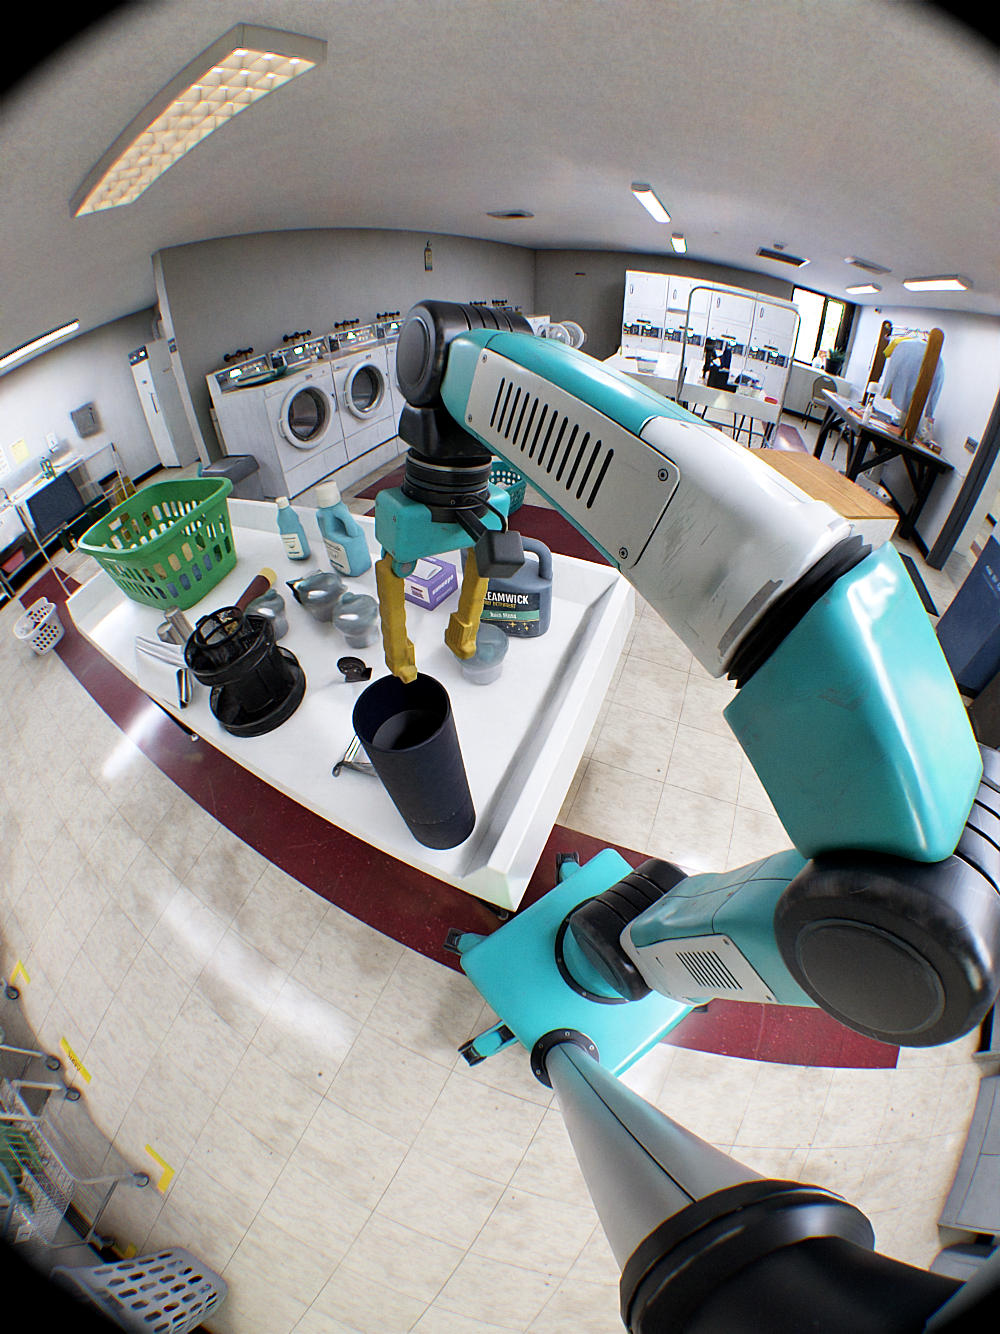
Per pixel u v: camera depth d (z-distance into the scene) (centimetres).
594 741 175.0
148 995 91.1
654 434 13.3
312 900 127.9
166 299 173.3
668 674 199.4
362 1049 95.5
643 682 196.0
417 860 64.3
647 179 163.3
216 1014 93.9
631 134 99.6
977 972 6.0
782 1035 94.3
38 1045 54.4
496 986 49.5
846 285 335.0
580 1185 66.6
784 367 518.5
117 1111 53.0
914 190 58.0
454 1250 47.8
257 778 158.7
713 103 57.6
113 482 377.4
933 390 235.5
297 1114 76.1
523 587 85.9
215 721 79.8
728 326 511.0
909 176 50.3
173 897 119.6
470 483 28.7
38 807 130.5
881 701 9.4
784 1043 92.3
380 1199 59.3
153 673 80.3
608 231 373.2
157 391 357.7
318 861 137.8
